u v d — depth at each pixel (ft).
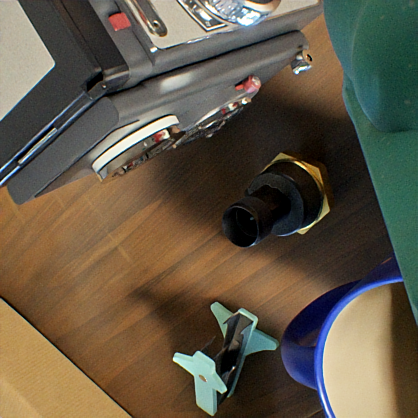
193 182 1.332
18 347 1.630
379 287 0.969
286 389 1.364
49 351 1.651
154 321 1.492
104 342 1.591
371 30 0.198
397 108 0.196
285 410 1.381
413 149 0.189
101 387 1.643
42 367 1.614
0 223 1.655
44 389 1.576
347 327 0.919
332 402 0.902
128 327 1.537
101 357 1.612
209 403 1.377
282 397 1.375
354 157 1.150
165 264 1.429
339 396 0.913
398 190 0.181
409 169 0.184
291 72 1.163
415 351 1.047
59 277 1.604
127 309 1.522
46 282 1.633
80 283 1.574
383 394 0.969
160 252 1.426
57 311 1.643
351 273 1.216
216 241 1.345
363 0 0.210
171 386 1.523
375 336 0.990
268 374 1.376
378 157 0.199
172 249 1.407
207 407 1.395
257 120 1.222
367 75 0.198
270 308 1.327
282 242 1.270
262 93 1.202
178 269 1.415
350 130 1.140
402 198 0.178
